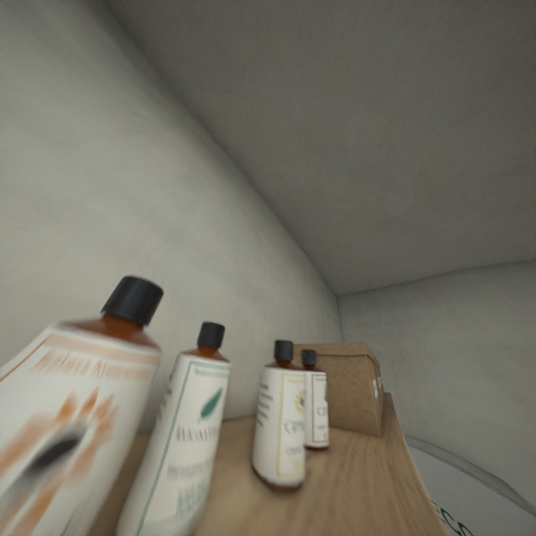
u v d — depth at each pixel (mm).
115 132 183
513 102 272
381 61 242
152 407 139
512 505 381
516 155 328
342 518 75
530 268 579
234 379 232
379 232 602
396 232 586
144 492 59
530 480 429
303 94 300
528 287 558
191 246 244
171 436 71
